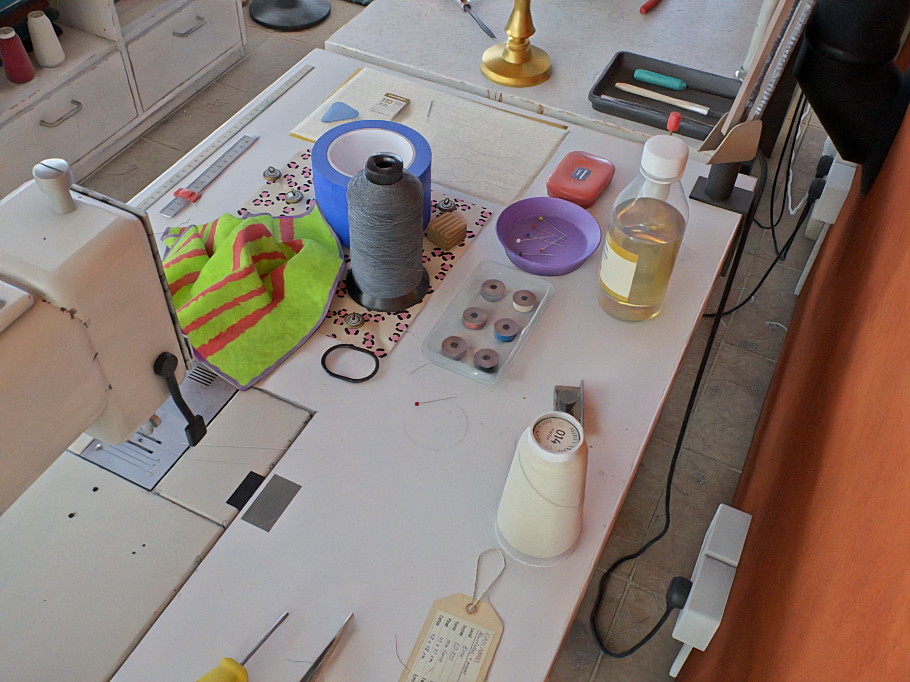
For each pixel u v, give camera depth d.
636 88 1.023
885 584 0.430
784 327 1.861
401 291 0.768
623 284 0.739
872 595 0.445
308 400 0.707
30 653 0.560
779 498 0.945
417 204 0.714
